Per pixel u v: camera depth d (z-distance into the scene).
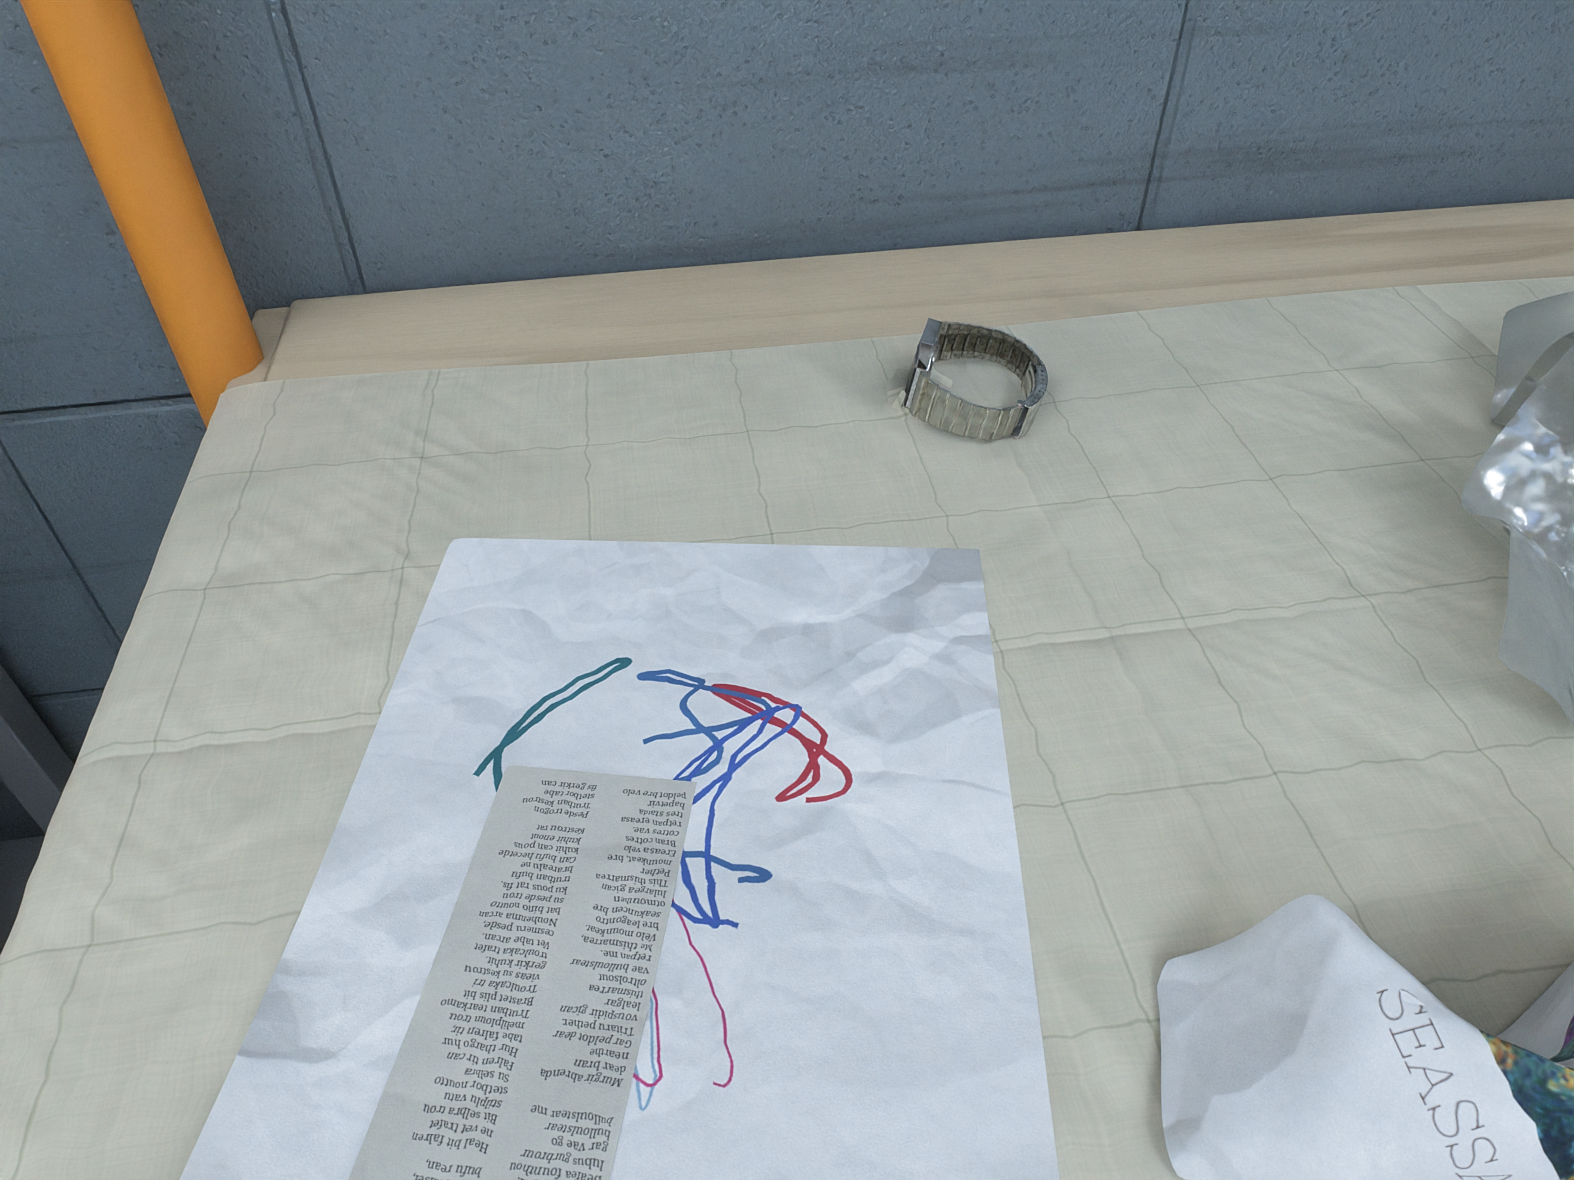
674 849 0.331
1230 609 0.406
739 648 0.392
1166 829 0.336
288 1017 0.292
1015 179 0.611
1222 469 0.468
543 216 0.584
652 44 0.534
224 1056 0.287
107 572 0.695
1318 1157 0.243
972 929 0.311
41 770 0.744
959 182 0.607
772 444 0.484
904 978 0.301
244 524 0.447
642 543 0.435
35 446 0.628
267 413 0.505
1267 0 0.565
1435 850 0.329
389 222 0.573
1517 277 0.593
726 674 0.383
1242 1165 0.252
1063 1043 0.288
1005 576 0.420
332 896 0.321
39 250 0.554
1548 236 0.629
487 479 0.467
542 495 0.459
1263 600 0.409
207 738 0.365
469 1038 0.289
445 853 0.331
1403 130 0.626
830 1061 0.284
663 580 0.419
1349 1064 0.244
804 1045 0.287
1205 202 0.639
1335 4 0.571
